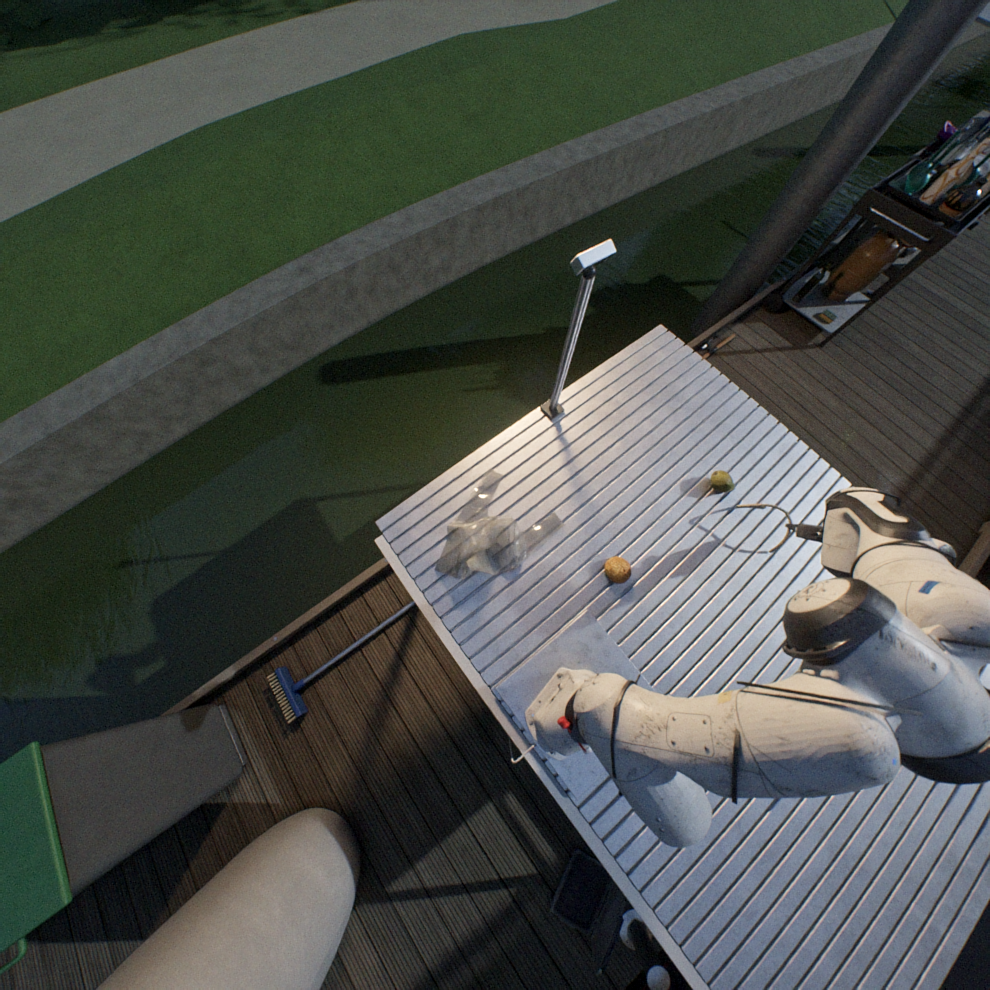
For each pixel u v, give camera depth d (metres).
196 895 0.839
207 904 0.784
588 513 0.958
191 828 1.293
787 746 0.291
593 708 0.455
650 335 1.189
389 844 1.272
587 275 0.617
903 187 1.522
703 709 0.377
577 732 0.639
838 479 0.981
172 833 1.286
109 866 0.800
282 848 1.013
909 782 0.692
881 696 0.284
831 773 0.267
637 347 1.169
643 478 0.991
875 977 0.575
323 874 1.000
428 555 0.928
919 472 1.783
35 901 0.674
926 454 1.823
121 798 0.905
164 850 1.264
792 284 2.057
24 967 1.117
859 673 0.293
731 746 0.329
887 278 2.374
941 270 2.406
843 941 0.599
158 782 1.023
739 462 1.007
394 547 0.939
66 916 1.178
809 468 1.000
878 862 0.643
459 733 1.418
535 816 1.297
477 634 0.853
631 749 0.410
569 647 0.822
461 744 1.402
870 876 0.635
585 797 0.716
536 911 1.179
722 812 0.693
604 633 0.831
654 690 0.779
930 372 2.040
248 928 0.749
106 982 0.613
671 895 0.643
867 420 1.917
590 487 0.985
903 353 2.102
